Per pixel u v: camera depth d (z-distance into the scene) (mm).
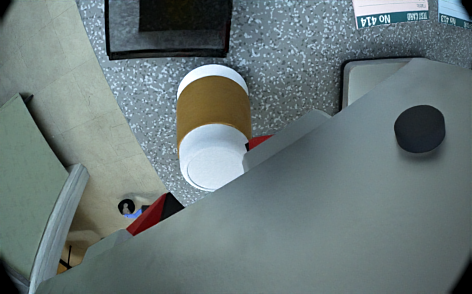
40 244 783
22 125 872
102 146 1250
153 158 269
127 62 201
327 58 220
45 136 1149
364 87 221
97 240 1825
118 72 205
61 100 1043
